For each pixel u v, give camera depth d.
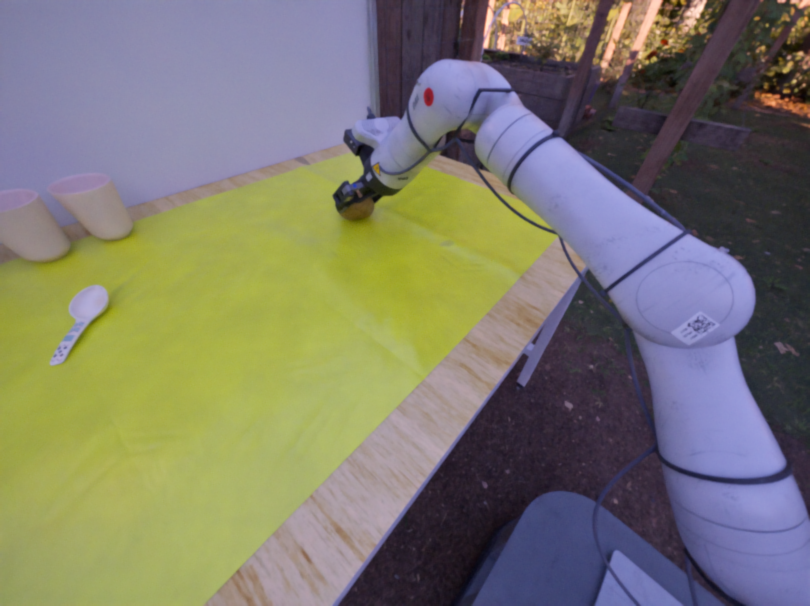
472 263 0.573
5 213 0.454
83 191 0.501
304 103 0.839
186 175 0.714
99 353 0.404
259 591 0.255
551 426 1.101
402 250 0.594
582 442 1.066
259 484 0.307
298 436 0.341
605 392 1.206
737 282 0.237
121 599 0.248
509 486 0.961
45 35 0.492
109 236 0.560
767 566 0.254
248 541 0.276
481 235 0.643
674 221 0.294
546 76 3.027
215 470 0.315
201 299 0.480
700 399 0.298
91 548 0.269
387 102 1.309
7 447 0.323
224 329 0.442
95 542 0.272
